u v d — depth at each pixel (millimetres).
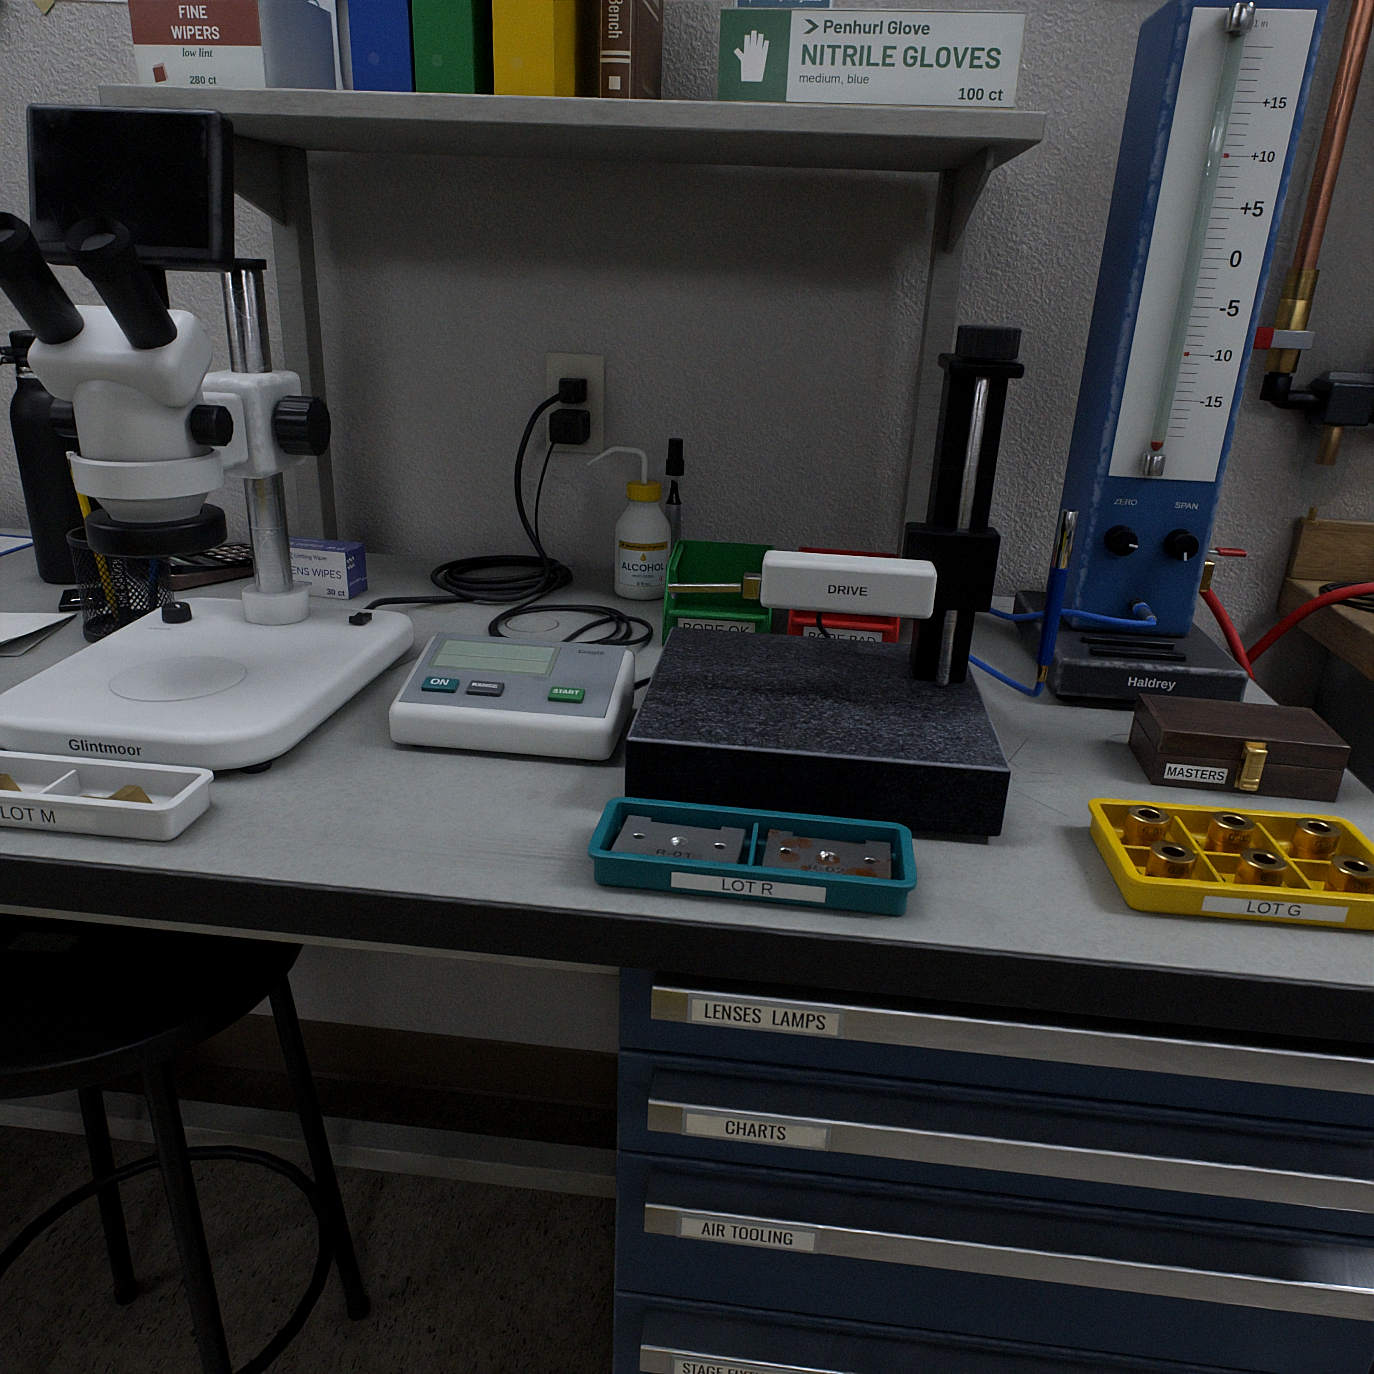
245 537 1364
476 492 1310
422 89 878
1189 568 954
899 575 727
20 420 1081
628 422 1260
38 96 1201
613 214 1180
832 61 838
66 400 721
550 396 1254
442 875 637
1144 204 860
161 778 697
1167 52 827
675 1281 751
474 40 865
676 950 610
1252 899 620
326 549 1123
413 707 785
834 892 614
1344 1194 621
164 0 883
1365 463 1188
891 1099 662
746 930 600
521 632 1059
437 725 783
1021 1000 596
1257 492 1211
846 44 833
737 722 729
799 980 608
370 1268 1355
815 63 840
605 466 1281
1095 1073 650
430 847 667
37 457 1093
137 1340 1253
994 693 955
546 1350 1262
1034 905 633
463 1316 1298
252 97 881
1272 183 840
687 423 1253
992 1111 656
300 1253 1371
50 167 705
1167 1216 686
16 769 707
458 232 1204
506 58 862
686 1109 649
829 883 607
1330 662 1255
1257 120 826
